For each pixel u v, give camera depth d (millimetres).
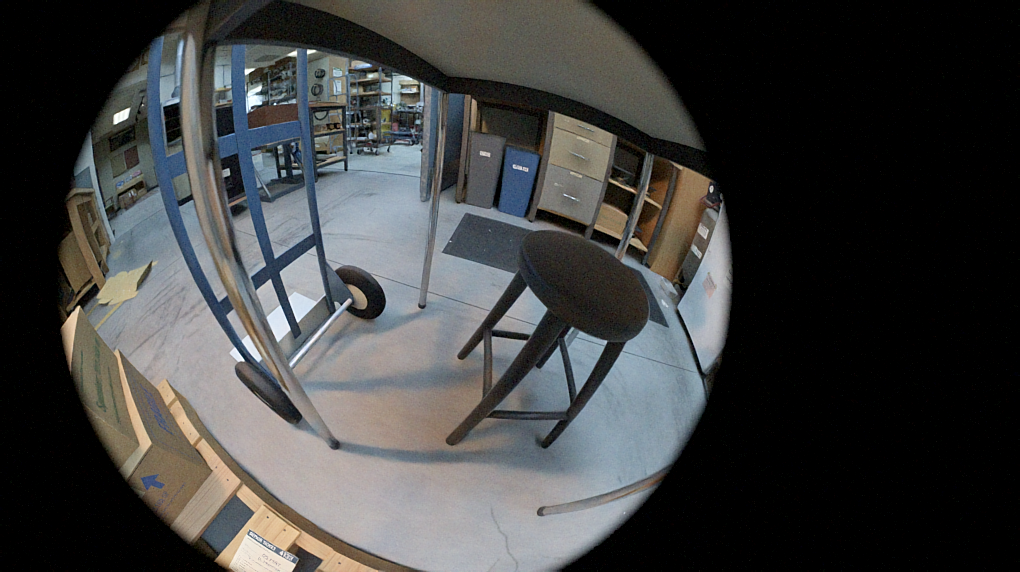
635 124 219
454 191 1974
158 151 188
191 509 161
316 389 584
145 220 1956
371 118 3603
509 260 1104
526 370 298
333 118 3579
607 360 260
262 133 367
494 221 1479
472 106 1747
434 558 224
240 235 1321
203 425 409
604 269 282
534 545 195
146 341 598
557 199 1319
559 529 208
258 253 1139
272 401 387
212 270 1015
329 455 438
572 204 1277
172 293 854
